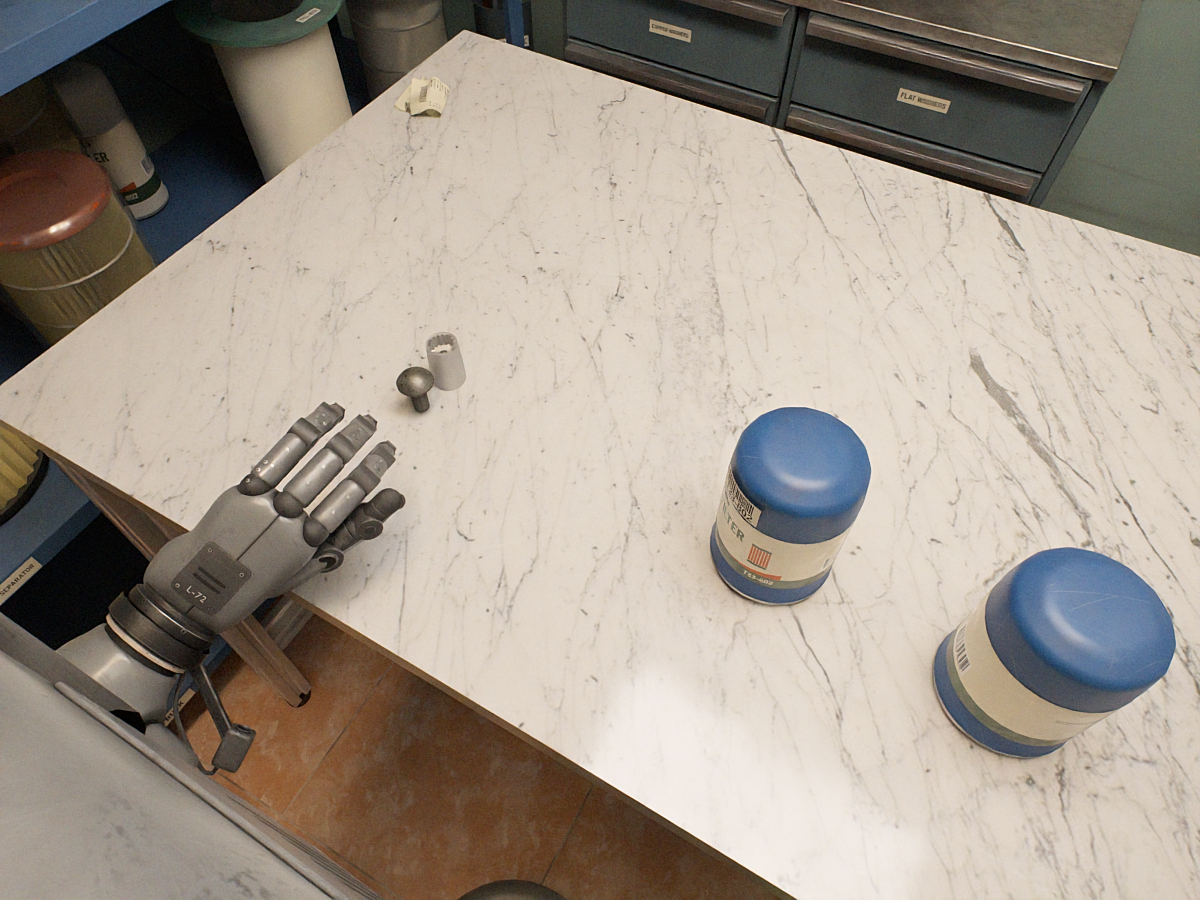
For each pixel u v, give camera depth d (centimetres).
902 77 113.4
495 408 71.6
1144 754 54.6
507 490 66.6
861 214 86.9
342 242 84.4
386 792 128.9
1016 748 52.9
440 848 124.2
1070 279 81.0
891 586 61.6
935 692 56.9
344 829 125.8
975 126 113.3
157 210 124.0
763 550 54.7
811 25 112.3
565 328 77.3
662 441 69.5
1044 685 46.2
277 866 12.5
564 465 68.1
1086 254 83.1
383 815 127.0
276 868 12.3
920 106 115.0
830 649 58.7
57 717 13.2
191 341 76.3
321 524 52.2
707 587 61.6
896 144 119.1
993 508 65.6
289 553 51.5
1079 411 71.3
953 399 72.1
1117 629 44.7
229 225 85.9
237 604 51.9
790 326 77.4
